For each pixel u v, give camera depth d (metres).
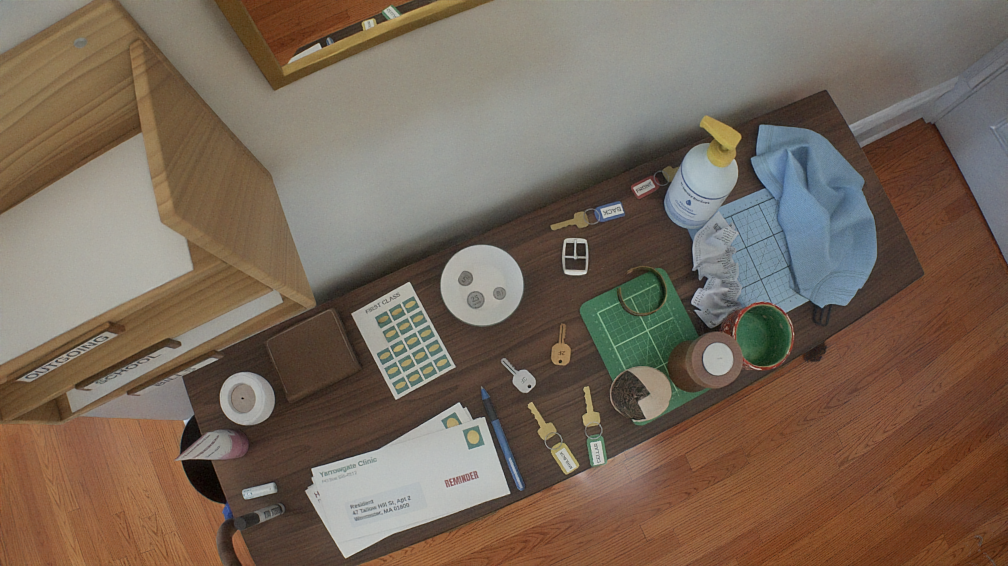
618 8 0.507
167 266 0.328
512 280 0.818
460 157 0.671
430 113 0.550
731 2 0.571
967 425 1.531
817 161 0.826
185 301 0.405
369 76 0.453
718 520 1.499
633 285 0.827
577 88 0.630
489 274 0.828
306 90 0.432
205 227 0.298
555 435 0.787
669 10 0.543
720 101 0.860
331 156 0.542
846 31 0.779
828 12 0.686
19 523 1.484
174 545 1.485
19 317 0.322
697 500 1.514
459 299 0.818
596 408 0.794
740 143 0.877
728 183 0.721
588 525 1.505
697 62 0.689
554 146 0.760
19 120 0.282
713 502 1.511
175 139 0.296
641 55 0.615
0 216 0.338
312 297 0.485
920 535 1.460
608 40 0.556
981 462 1.502
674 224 0.849
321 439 0.787
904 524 1.471
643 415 0.747
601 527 1.503
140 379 0.469
